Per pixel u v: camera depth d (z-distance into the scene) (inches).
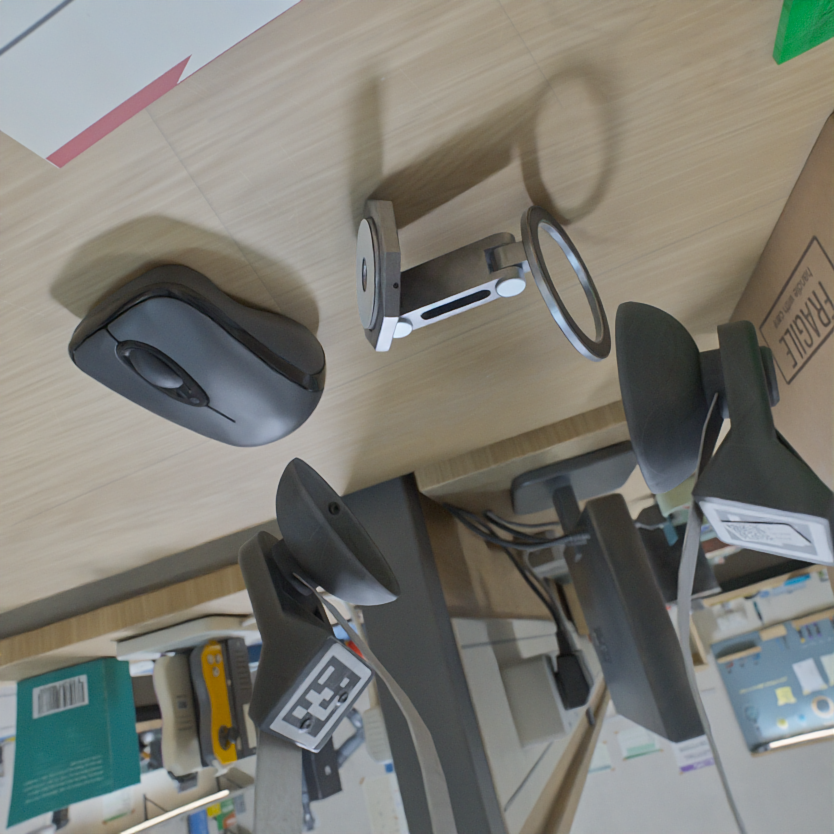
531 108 7.14
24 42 4.84
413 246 8.86
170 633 21.66
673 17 6.44
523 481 19.83
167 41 5.09
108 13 4.78
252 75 5.91
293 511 5.15
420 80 6.44
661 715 15.15
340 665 4.69
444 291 7.98
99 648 22.77
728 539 4.38
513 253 7.80
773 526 3.82
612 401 17.08
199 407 8.68
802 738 126.29
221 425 9.05
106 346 7.80
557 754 27.66
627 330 4.62
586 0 6.03
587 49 6.58
